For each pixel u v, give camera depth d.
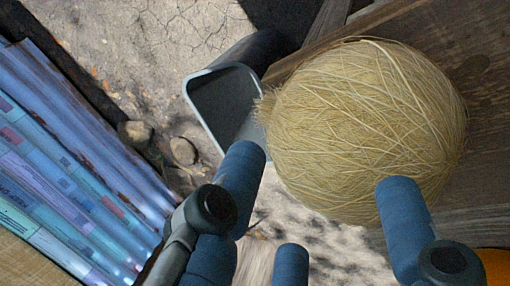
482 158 0.235
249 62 0.844
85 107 1.669
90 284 1.554
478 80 0.200
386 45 0.166
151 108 1.584
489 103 0.206
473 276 0.073
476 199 0.262
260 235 2.037
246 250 2.036
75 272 1.516
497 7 0.173
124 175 1.786
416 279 0.087
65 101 1.599
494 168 0.237
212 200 0.081
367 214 0.154
